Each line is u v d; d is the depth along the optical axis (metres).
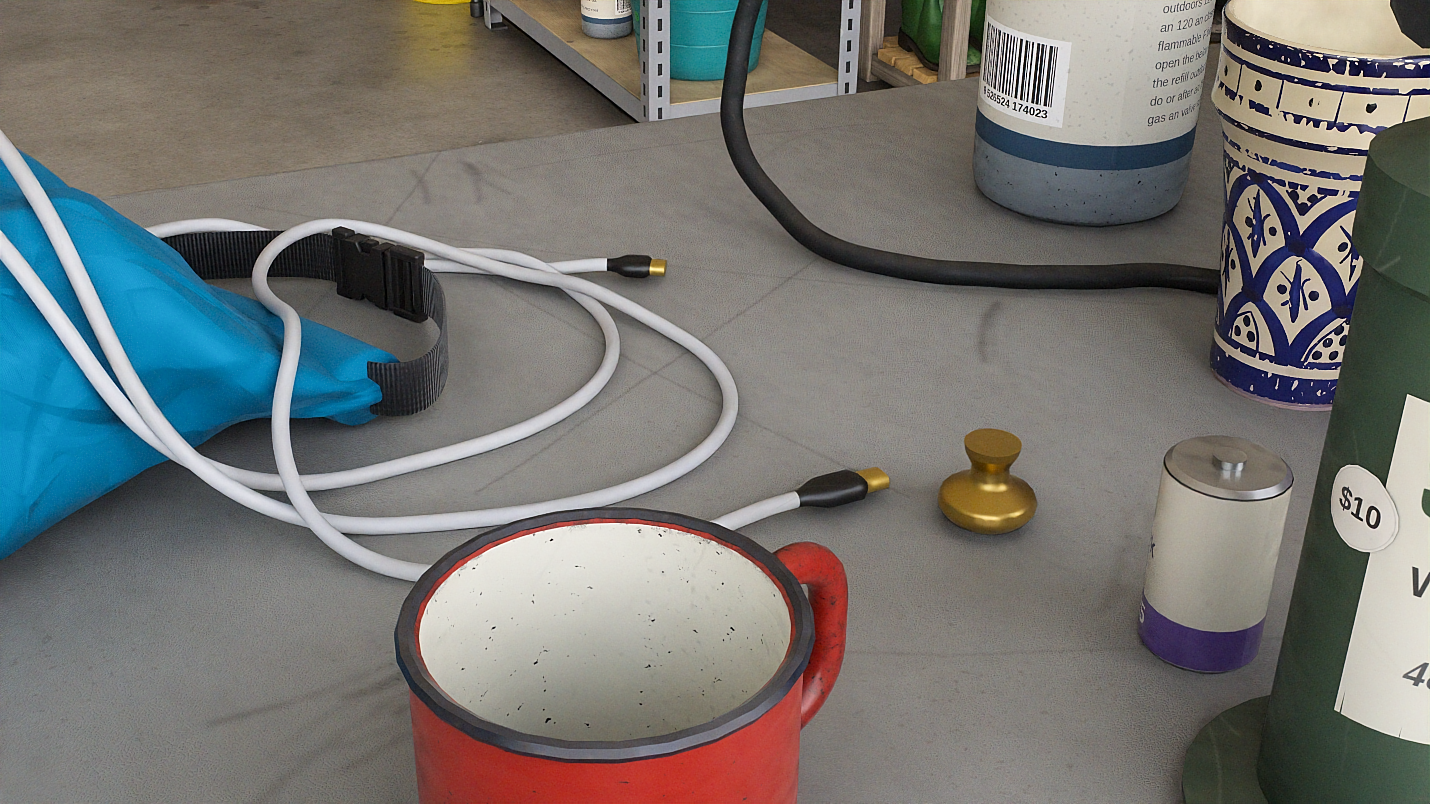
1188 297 0.697
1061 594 0.509
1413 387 0.344
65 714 0.453
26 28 3.588
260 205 0.771
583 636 0.409
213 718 0.453
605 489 0.548
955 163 0.832
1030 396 0.620
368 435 0.587
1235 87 0.574
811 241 0.719
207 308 0.533
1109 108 0.728
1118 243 0.746
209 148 2.966
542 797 0.331
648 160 0.829
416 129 3.067
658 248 0.734
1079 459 0.580
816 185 0.803
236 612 0.495
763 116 0.889
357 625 0.490
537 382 0.624
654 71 2.856
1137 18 0.709
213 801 0.424
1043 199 0.754
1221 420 0.606
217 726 0.450
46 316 0.489
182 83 3.280
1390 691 0.371
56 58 3.408
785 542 0.532
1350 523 0.366
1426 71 0.538
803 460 0.577
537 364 0.636
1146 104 0.729
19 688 0.463
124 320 0.510
